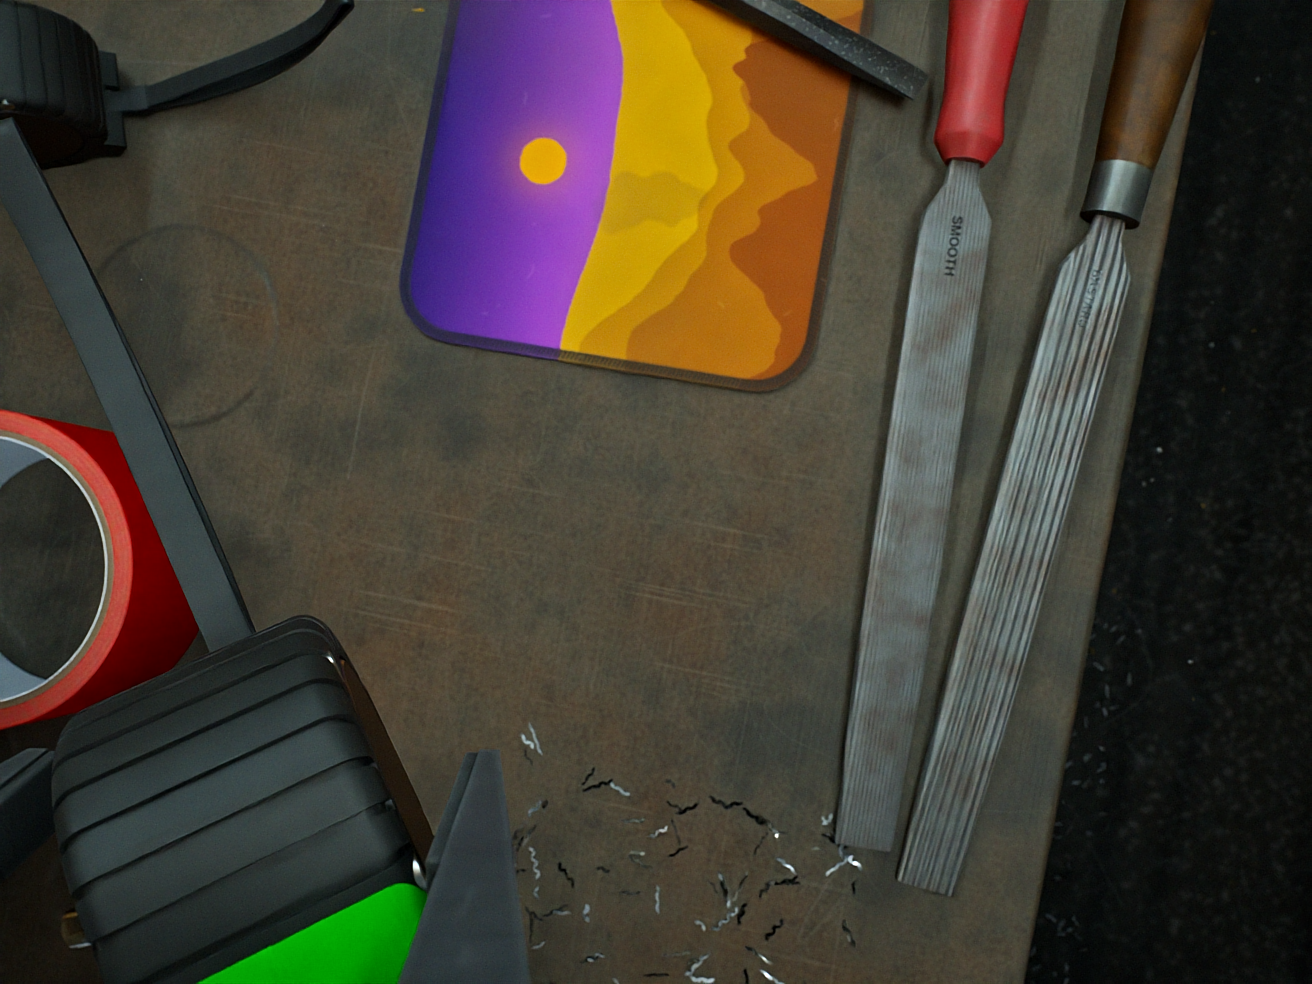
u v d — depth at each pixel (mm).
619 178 440
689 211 438
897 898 426
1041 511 417
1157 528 1262
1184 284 1269
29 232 211
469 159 444
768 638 433
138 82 458
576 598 438
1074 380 416
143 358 454
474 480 443
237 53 432
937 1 437
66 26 416
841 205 437
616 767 435
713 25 440
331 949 142
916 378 420
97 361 216
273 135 454
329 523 446
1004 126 434
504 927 119
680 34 440
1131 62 409
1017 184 432
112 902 138
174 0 458
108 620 389
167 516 214
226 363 451
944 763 420
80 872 139
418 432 445
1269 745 1245
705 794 432
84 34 425
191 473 451
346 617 444
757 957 429
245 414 450
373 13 453
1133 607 1260
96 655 389
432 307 443
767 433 436
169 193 456
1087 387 416
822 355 435
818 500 433
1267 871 1240
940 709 420
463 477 443
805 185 435
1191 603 1256
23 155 207
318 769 145
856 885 427
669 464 438
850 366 434
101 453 402
